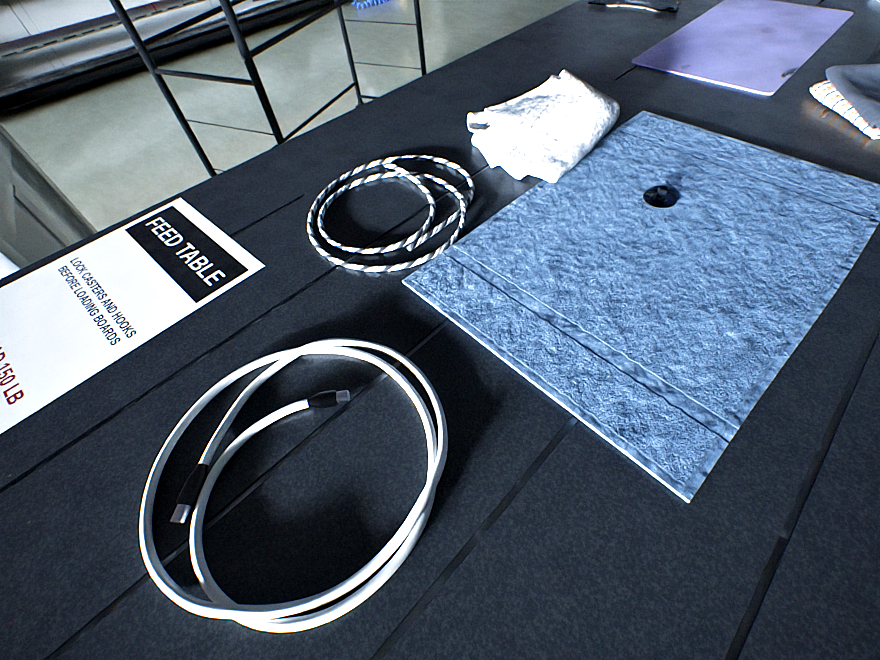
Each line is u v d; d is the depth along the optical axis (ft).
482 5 13.338
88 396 1.326
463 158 2.064
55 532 1.071
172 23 11.562
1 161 2.899
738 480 1.043
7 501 1.130
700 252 1.531
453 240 1.656
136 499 1.110
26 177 3.216
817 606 0.877
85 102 10.495
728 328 1.314
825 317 1.333
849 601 0.878
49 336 1.496
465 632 0.888
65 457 1.199
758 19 2.940
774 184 1.753
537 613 0.900
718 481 1.044
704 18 3.020
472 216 1.772
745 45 2.675
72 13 10.139
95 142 9.077
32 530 1.078
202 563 0.984
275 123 4.883
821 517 0.980
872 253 1.492
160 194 7.606
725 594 0.900
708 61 2.561
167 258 1.726
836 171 1.782
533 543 0.985
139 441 1.216
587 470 1.082
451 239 1.655
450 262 1.584
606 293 1.437
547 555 0.967
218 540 1.034
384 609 0.922
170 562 1.009
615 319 1.364
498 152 1.948
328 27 12.956
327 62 11.130
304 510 1.065
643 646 0.854
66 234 3.316
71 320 1.539
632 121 2.156
